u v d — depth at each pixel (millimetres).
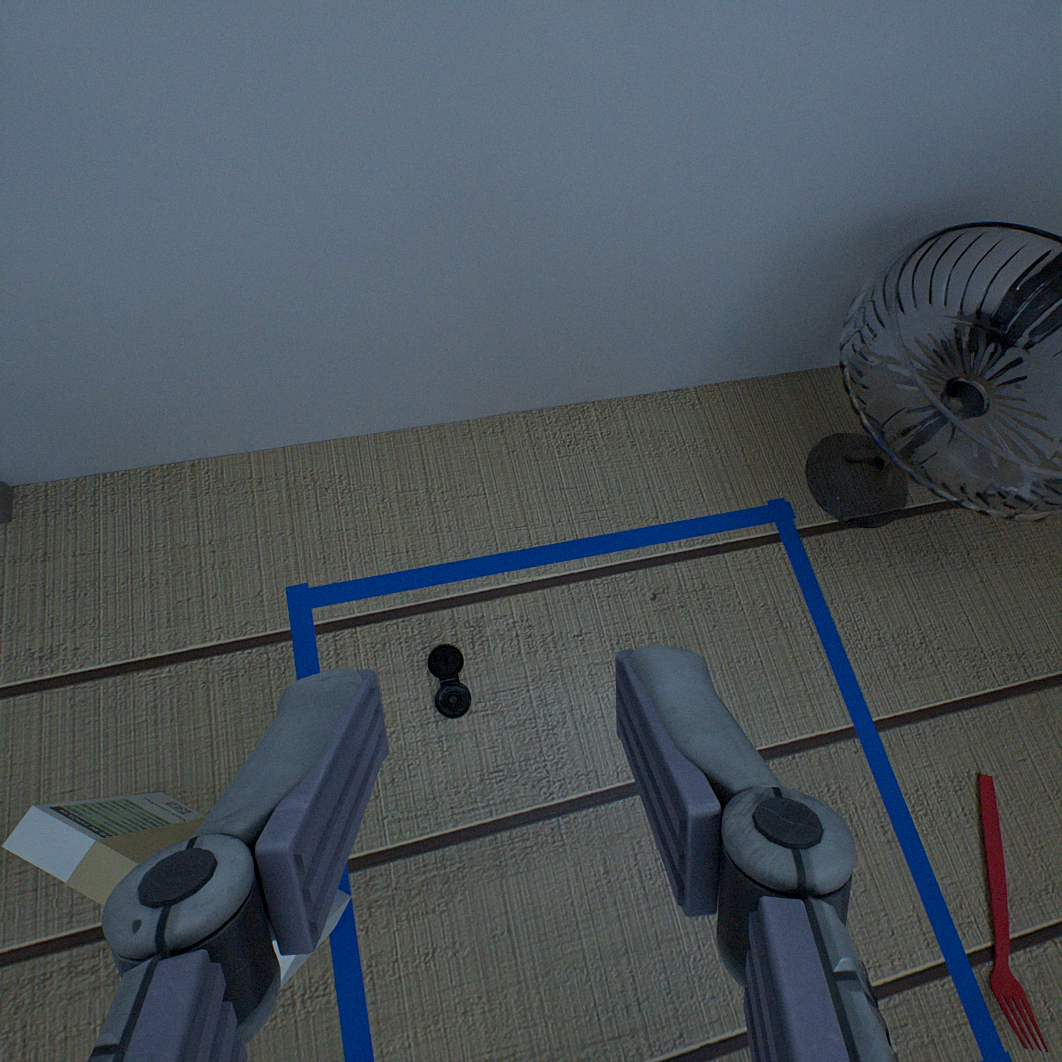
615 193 400
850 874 53
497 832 493
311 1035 436
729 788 63
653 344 572
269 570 549
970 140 427
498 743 517
